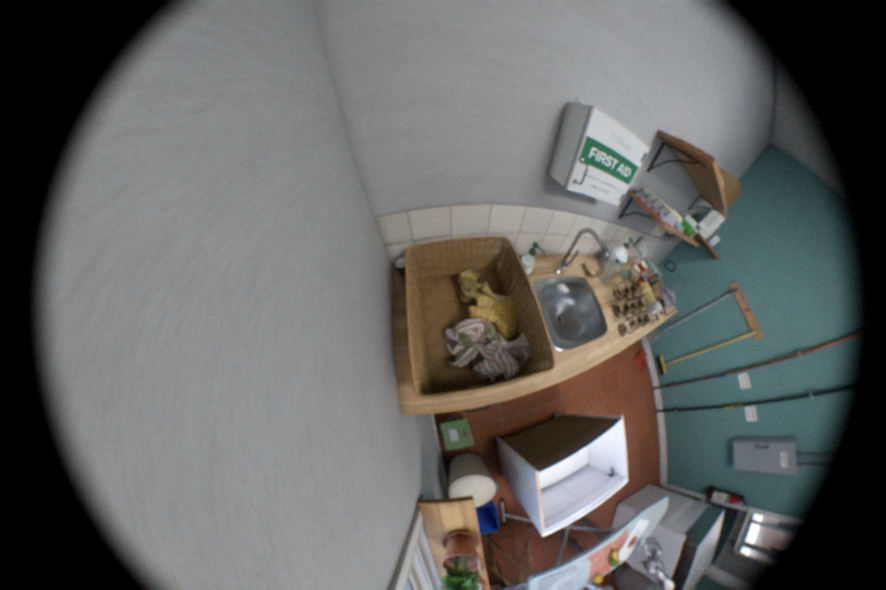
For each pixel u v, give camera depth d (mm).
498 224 655
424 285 757
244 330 83
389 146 324
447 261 707
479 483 627
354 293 378
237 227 68
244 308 86
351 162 308
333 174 239
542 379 568
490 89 183
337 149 225
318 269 234
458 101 220
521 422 1204
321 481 100
